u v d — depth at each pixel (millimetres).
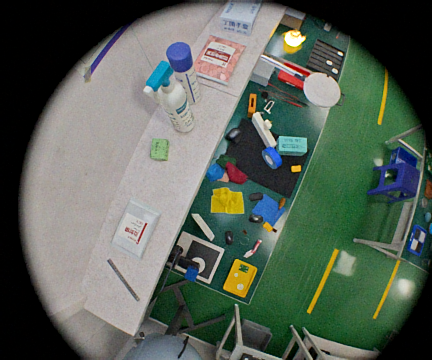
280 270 2014
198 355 990
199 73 603
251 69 615
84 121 368
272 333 1987
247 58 617
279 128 1309
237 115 1312
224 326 1989
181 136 605
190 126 582
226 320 1992
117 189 599
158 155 573
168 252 599
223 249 1256
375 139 2073
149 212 579
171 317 1991
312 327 1989
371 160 2063
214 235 1269
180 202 597
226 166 1250
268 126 1143
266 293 2004
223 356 1800
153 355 843
